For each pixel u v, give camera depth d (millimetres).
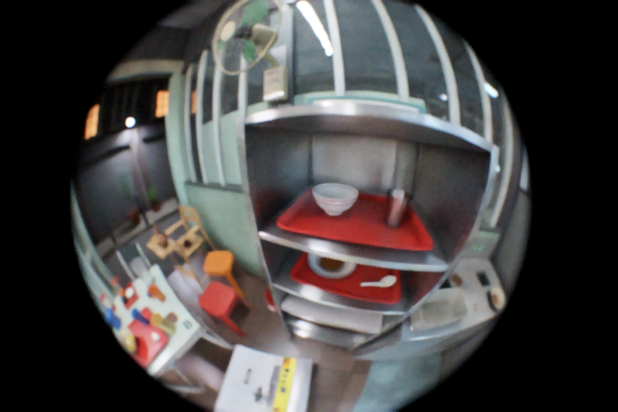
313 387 372
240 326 892
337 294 403
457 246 167
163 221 2486
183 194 1397
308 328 607
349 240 288
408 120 141
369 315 471
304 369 363
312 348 738
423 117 127
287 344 776
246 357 532
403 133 280
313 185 703
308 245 309
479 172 118
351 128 368
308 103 537
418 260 224
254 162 319
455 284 335
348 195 451
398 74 358
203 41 541
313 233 315
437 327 206
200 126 970
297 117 220
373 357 456
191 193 1367
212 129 1098
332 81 2238
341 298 387
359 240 283
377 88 1957
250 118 236
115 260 867
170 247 833
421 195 434
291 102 594
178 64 667
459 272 382
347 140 563
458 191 200
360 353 481
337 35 351
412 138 342
